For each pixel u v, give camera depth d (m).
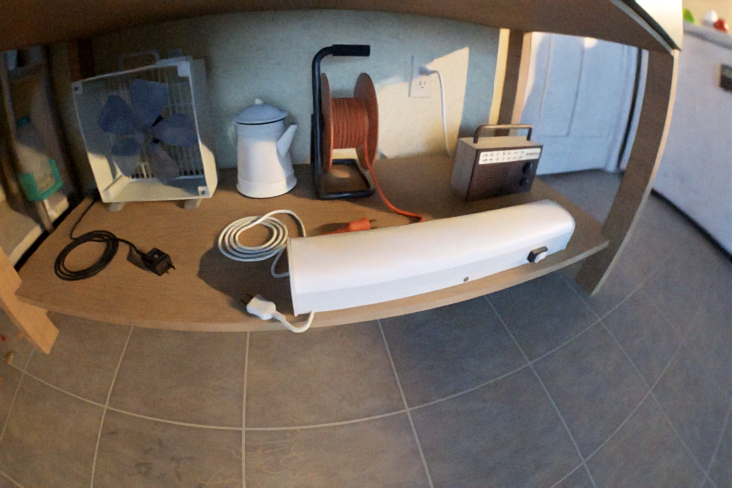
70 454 0.133
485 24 0.610
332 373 0.357
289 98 0.684
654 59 0.235
